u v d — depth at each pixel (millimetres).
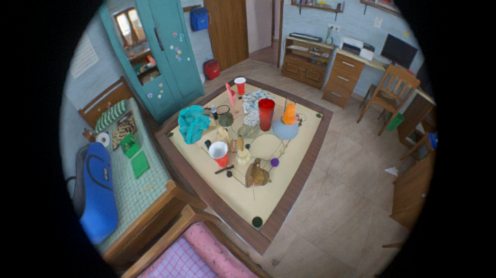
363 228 669
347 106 1633
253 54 3221
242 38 2535
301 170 506
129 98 1420
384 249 493
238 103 865
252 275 375
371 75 1382
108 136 873
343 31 1324
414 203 432
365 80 1495
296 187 462
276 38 4336
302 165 520
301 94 1858
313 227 771
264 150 609
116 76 1175
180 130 644
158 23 968
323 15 1366
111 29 630
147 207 536
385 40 868
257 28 2840
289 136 629
